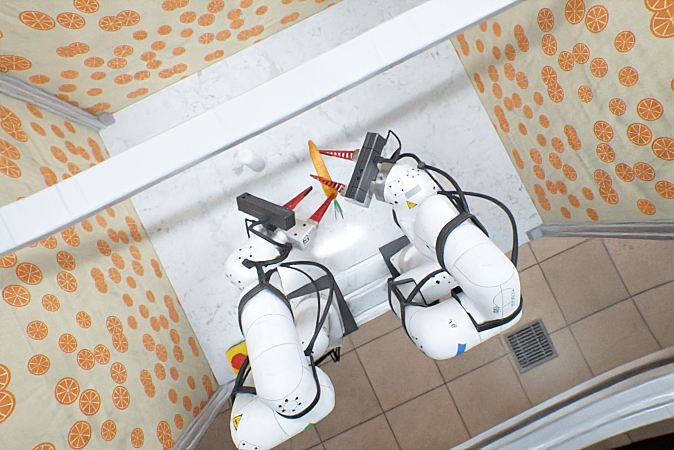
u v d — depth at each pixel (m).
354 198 0.631
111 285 0.811
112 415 0.656
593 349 1.783
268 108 0.331
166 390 0.822
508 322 0.550
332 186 0.755
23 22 0.710
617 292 1.791
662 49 0.557
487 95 1.030
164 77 1.029
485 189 1.069
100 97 0.981
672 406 0.339
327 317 0.914
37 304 0.620
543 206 1.024
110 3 0.733
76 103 0.960
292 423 0.549
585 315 1.788
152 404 0.760
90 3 0.717
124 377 0.721
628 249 1.798
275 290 0.585
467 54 1.029
